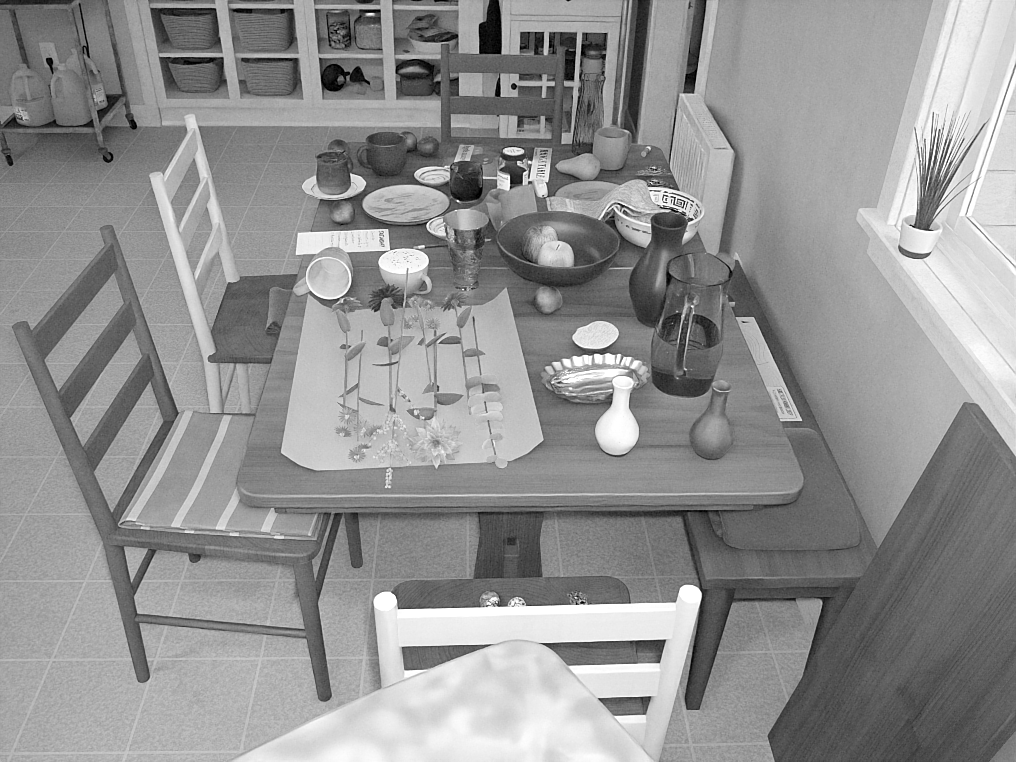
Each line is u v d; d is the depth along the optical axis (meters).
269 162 4.255
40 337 1.514
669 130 4.210
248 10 4.487
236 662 2.038
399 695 0.853
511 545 1.884
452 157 2.423
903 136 1.647
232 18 4.595
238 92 4.515
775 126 2.395
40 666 2.015
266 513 1.762
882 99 1.770
